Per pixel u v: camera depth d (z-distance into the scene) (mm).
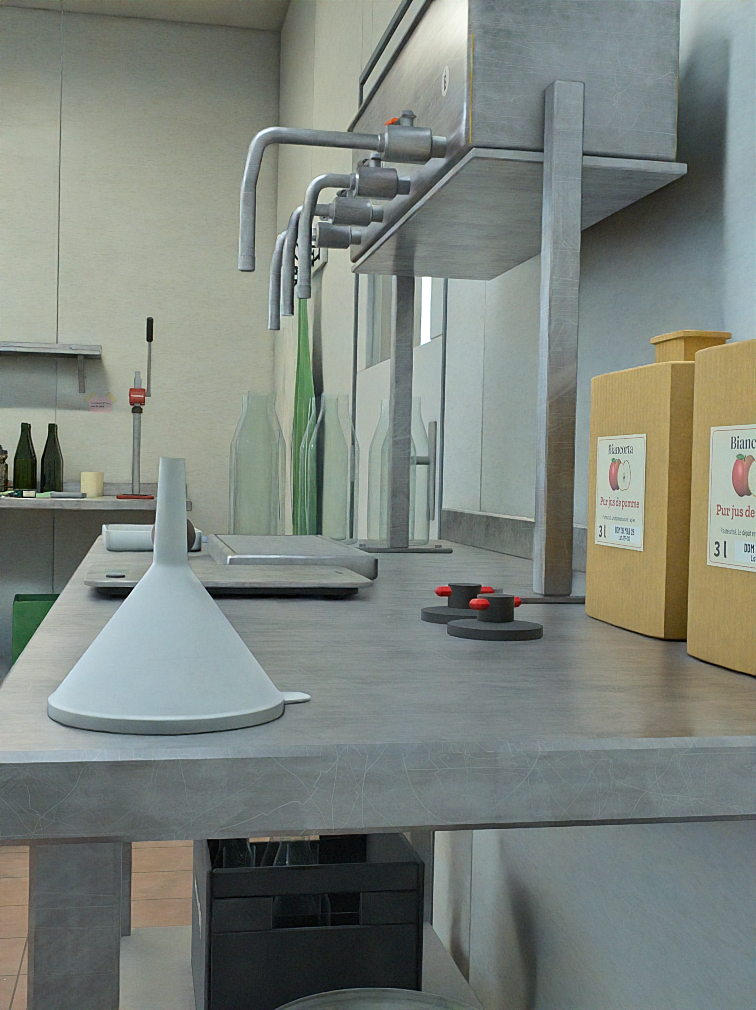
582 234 1625
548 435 1144
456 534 2168
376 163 1398
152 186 5343
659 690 688
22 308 5252
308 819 527
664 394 901
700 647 799
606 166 1180
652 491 914
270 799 523
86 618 959
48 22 5242
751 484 743
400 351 1849
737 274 1197
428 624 970
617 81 1185
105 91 5295
